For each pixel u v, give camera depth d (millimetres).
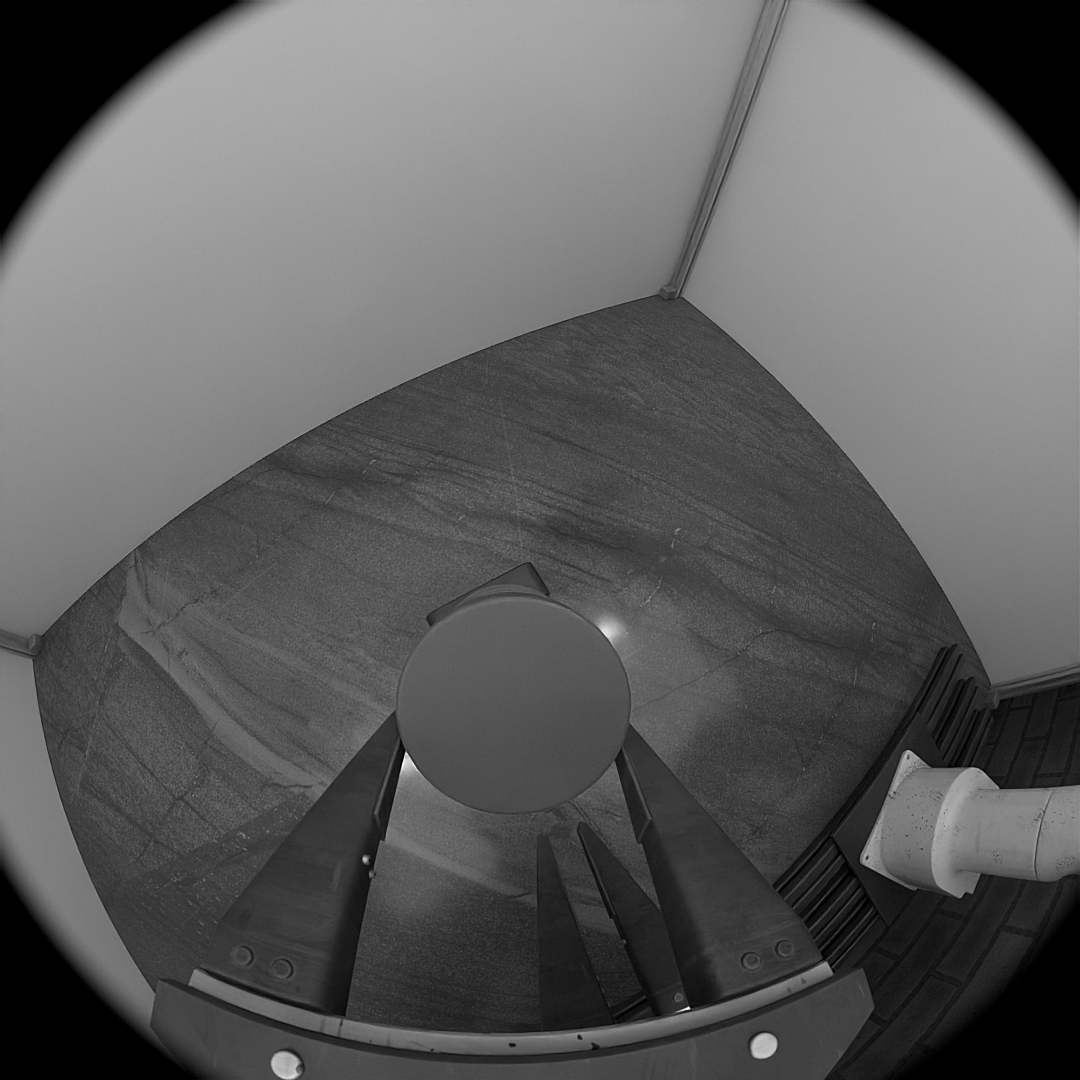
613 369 487
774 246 395
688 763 322
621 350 504
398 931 242
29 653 244
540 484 412
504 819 293
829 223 315
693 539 406
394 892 257
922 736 306
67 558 257
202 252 185
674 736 331
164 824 236
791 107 237
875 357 372
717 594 385
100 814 215
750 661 362
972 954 199
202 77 75
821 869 259
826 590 400
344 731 305
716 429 467
